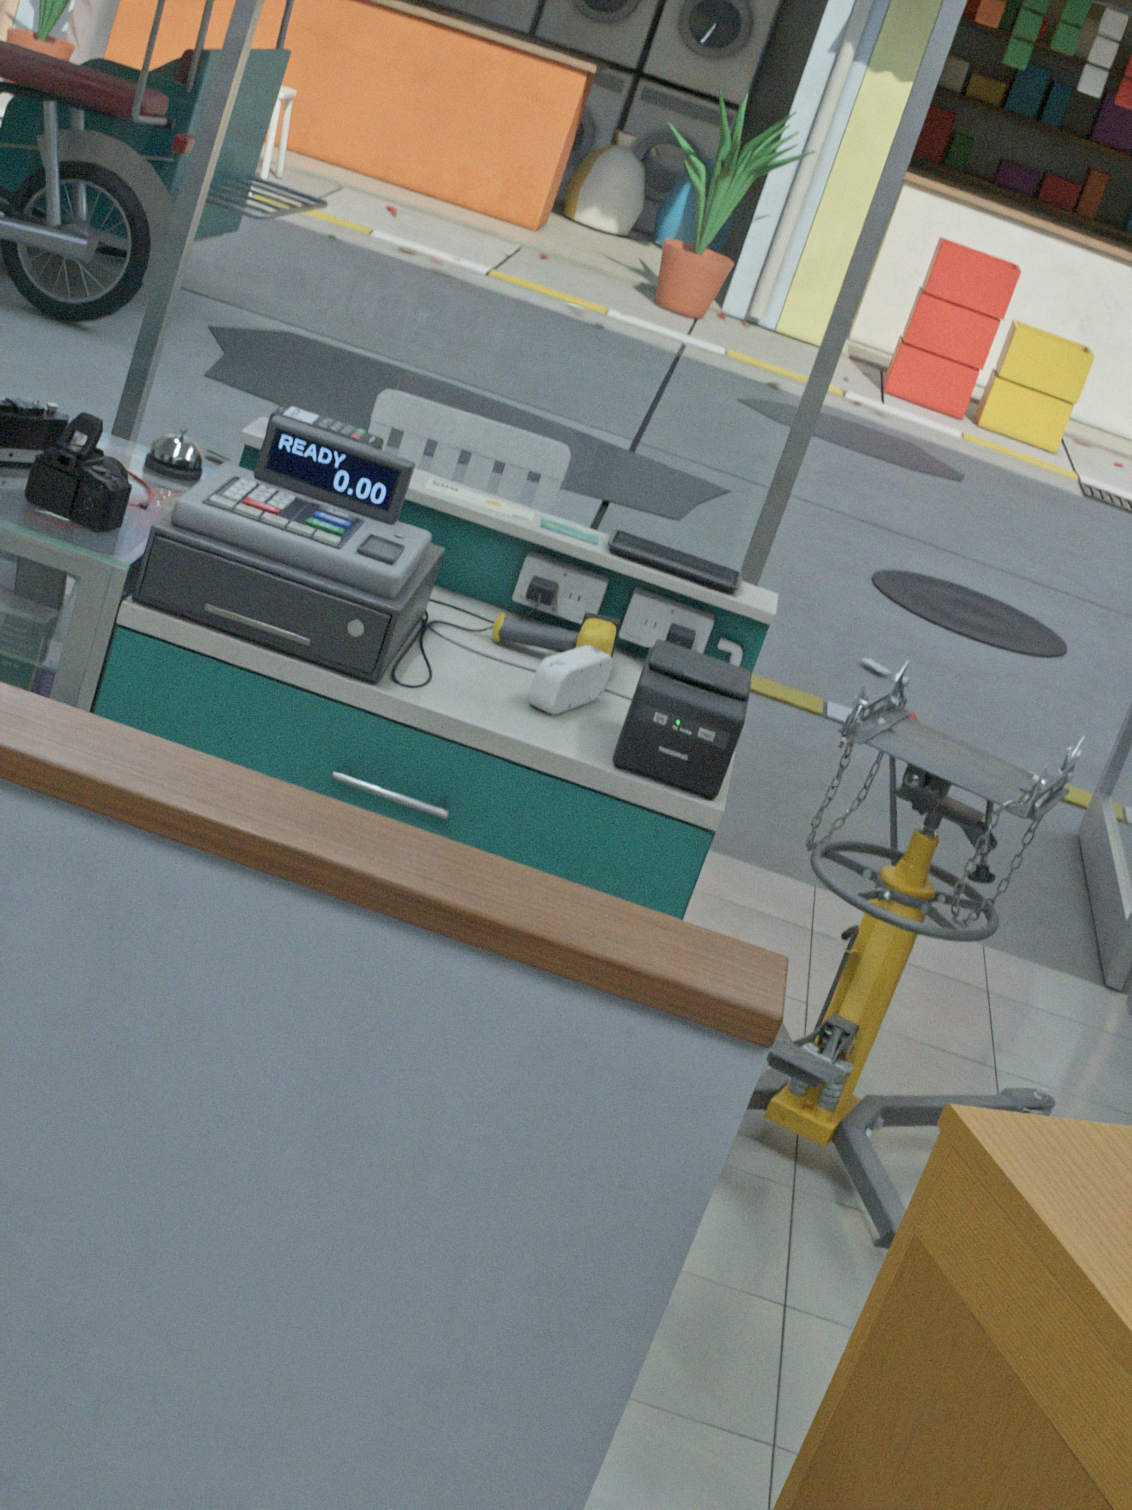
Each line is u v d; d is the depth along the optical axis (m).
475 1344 2.107
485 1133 2.043
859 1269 4.086
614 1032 2.002
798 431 5.244
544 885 2.060
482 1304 2.094
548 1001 2.001
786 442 5.255
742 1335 3.780
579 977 1.975
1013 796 4.134
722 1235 4.051
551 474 5.262
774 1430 3.564
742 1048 1.994
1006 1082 4.992
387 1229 2.082
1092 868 6.296
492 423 5.240
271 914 2.006
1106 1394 1.669
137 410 5.396
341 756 3.187
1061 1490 1.693
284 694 3.170
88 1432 2.183
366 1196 2.075
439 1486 2.156
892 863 6.029
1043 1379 1.737
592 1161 2.040
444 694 3.218
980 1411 1.799
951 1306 1.858
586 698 3.349
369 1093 2.045
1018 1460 1.745
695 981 1.977
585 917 2.026
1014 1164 1.845
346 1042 2.033
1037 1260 1.770
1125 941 5.619
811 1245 4.113
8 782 1.998
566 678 3.253
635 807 3.162
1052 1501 1.700
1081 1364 1.700
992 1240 1.826
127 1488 2.197
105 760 2.008
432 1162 2.057
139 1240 2.114
